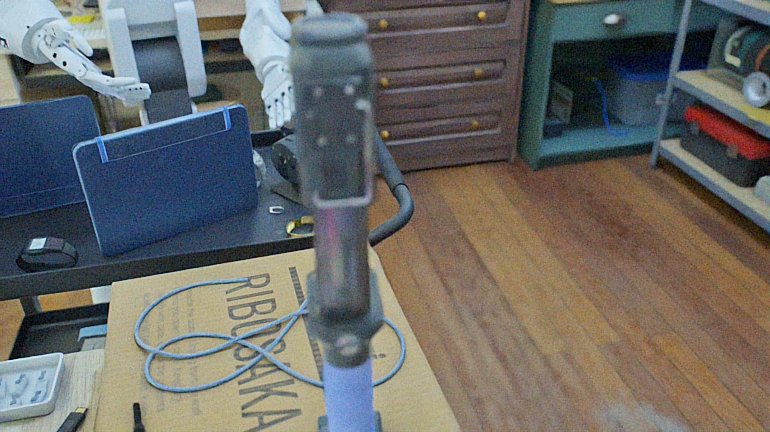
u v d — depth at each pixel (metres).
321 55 0.308
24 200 1.054
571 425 1.681
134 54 1.559
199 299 0.703
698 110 2.657
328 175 0.336
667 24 2.649
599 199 2.659
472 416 1.710
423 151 2.815
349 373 0.416
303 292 0.710
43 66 2.203
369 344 0.417
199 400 0.580
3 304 2.138
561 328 1.997
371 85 0.322
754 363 1.863
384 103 2.664
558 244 2.386
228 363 0.619
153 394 0.587
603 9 2.554
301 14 2.185
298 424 0.555
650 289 2.154
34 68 2.188
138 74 1.560
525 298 2.122
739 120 2.354
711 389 1.781
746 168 2.429
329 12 2.435
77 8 2.406
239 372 0.605
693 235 2.424
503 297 2.128
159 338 0.650
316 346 0.638
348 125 0.319
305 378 0.597
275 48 1.394
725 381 1.805
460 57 2.641
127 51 1.522
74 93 2.823
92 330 1.332
